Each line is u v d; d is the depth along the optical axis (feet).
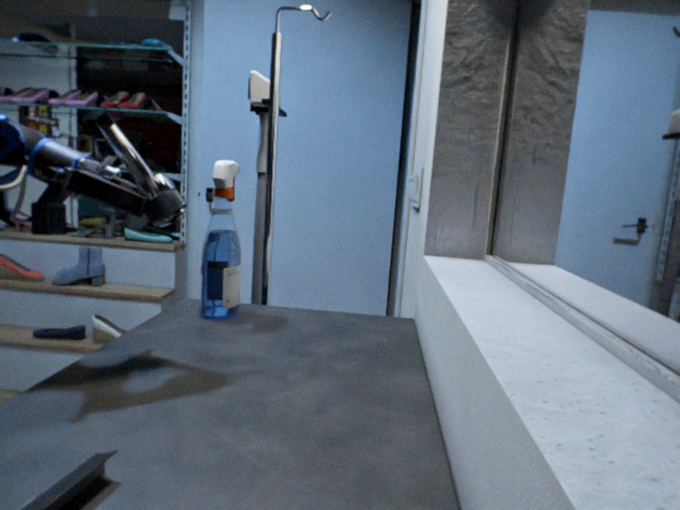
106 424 1.528
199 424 1.568
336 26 7.598
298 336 2.522
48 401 1.649
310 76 7.763
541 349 1.224
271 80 3.191
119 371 1.934
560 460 0.711
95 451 1.378
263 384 1.906
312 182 7.997
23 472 1.262
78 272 8.207
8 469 1.269
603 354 1.217
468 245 2.775
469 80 2.646
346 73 7.677
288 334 2.543
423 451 1.498
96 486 1.227
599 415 0.869
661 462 0.723
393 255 8.128
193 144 8.623
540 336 1.337
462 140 2.695
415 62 7.655
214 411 1.661
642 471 0.696
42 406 1.612
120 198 1.923
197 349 2.236
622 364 1.151
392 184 7.817
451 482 1.348
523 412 0.861
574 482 0.658
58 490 1.112
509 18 2.583
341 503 1.228
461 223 2.761
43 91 8.421
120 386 1.802
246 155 8.091
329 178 7.948
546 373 1.059
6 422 1.498
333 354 2.292
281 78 7.832
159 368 1.991
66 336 7.820
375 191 7.871
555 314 1.601
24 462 1.304
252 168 8.108
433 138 2.753
